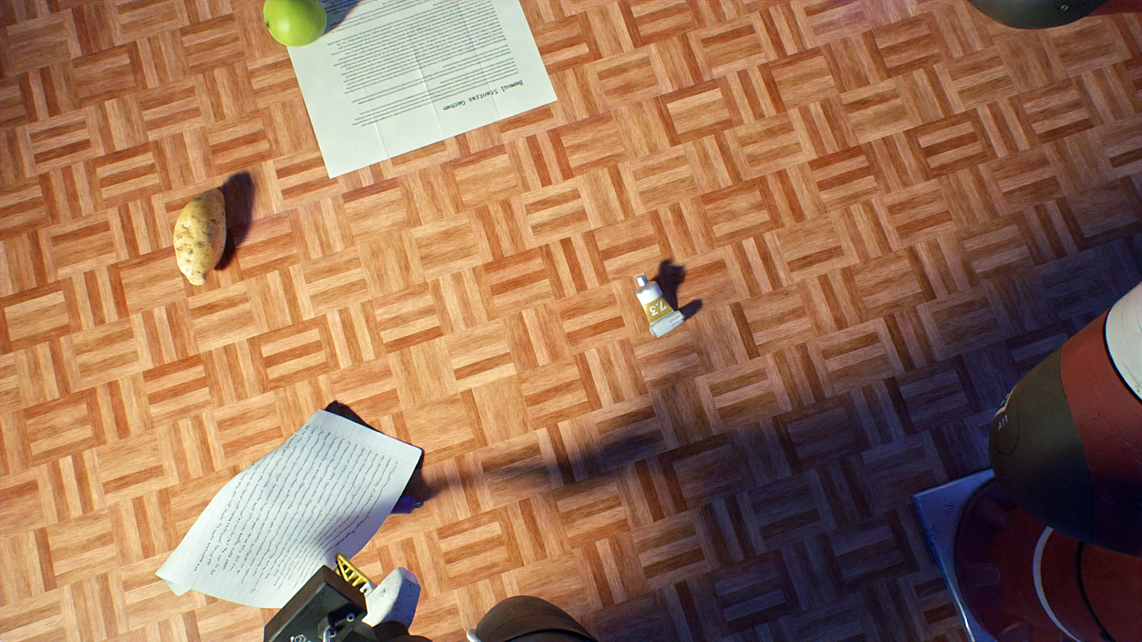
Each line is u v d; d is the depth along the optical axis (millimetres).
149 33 950
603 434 855
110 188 913
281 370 871
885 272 886
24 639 821
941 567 817
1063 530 514
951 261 888
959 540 808
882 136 917
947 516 821
